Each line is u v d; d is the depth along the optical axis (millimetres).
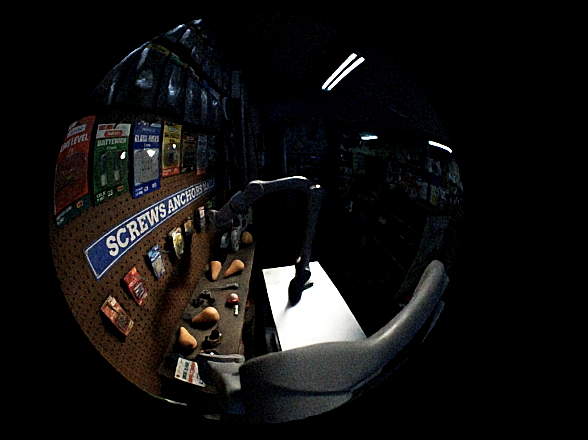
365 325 1026
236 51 843
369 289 1389
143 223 396
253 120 2645
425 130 1088
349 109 2411
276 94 2277
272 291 700
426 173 529
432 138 1070
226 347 411
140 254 372
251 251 1042
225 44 665
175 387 214
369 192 2414
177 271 582
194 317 508
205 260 903
